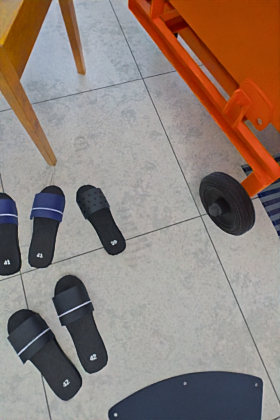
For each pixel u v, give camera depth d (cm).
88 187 85.3
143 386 70.9
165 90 101.3
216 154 93.9
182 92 101.4
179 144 94.3
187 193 88.7
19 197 85.1
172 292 78.7
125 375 71.5
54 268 79.0
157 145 93.7
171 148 93.7
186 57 68.1
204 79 66.2
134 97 99.5
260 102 54.2
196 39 77.4
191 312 77.3
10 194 85.2
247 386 71.7
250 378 72.3
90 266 79.7
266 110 53.9
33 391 69.2
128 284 78.7
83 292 73.2
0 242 78.5
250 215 68.4
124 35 108.6
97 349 71.2
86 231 82.9
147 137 94.5
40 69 101.0
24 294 76.3
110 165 90.3
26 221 82.8
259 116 56.3
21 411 67.8
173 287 79.2
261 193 89.9
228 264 82.2
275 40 45.7
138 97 99.6
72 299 70.7
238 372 73.2
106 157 91.2
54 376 68.8
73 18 79.1
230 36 53.6
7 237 79.0
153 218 85.4
